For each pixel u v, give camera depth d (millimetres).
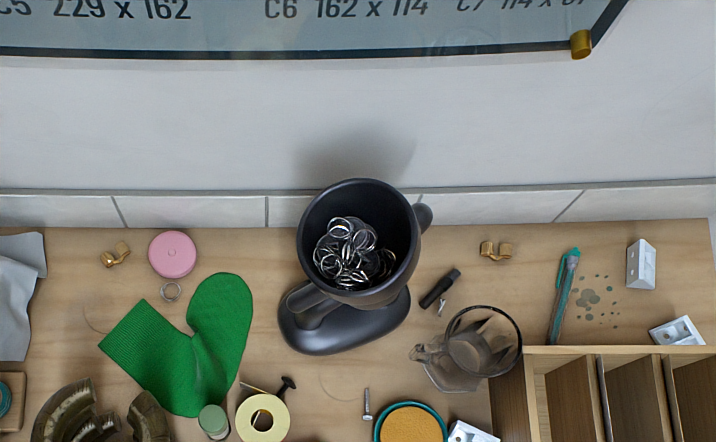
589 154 642
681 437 600
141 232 767
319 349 722
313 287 637
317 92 540
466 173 669
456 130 596
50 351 737
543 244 761
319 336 720
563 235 764
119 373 732
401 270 524
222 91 538
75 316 746
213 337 737
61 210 725
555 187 693
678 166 670
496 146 623
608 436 611
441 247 762
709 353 632
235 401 724
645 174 682
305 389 727
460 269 756
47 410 586
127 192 694
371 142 611
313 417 720
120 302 749
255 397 696
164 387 726
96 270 758
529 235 764
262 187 691
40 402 725
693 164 668
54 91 541
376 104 556
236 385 728
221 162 642
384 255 603
